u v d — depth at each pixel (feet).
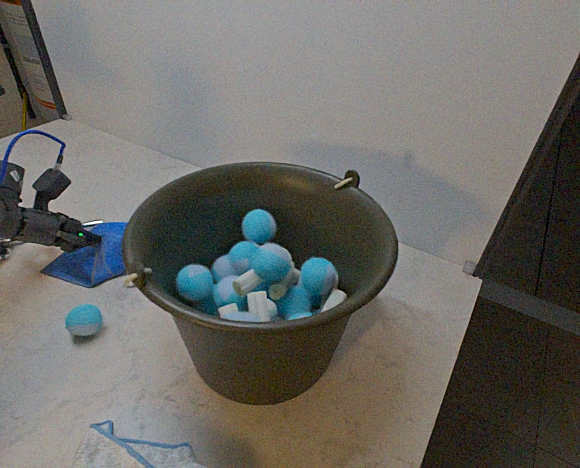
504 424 4.112
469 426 4.082
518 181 2.045
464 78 1.984
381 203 2.643
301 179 1.915
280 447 1.641
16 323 2.085
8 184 1.971
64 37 3.500
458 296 2.350
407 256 2.618
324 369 1.840
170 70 3.030
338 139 2.560
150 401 1.776
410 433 1.704
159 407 1.756
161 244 1.670
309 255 2.080
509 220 2.176
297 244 2.091
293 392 1.734
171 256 1.767
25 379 1.839
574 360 4.760
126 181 3.226
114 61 3.316
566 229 6.868
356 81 2.292
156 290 1.256
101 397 1.783
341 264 1.899
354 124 2.443
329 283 1.748
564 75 1.764
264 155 2.975
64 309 2.169
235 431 1.685
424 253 2.649
